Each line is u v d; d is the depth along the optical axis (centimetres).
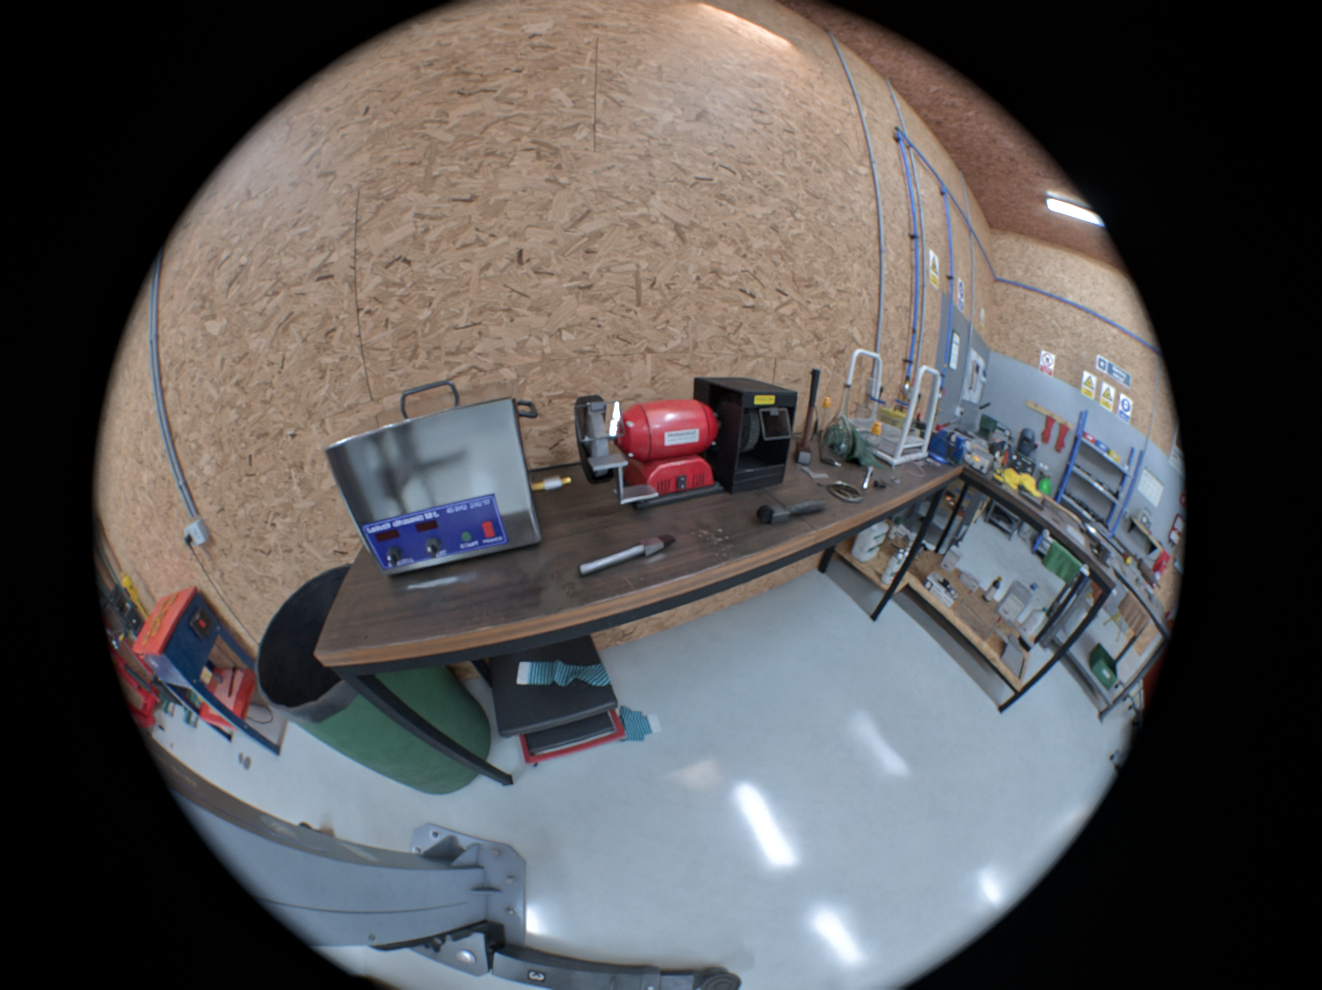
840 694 106.5
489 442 40.8
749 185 56.6
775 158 50.6
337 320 42.0
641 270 66.0
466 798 71.4
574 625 44.1
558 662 94.3
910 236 76.5
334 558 69.7
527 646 43.0
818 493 68.6
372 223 32.5
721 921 33.8
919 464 87.9
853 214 67.5
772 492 69.1
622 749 97.1
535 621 40.2
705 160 49.3
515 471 44.5
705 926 32.9
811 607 153.6
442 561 46.7
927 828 37.8
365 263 38.1
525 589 44.6
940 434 90.7
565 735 90.7
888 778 65.8
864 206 65.5
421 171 29.7
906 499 71.0
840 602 153.9
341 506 64.7
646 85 27.9
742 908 37.3
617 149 42.9
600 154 42.9
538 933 28.2
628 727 103.7
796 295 82.8
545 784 82.5
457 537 45.6
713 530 56.9
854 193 61.3
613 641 138.5
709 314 78.5
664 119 38.1
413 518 41.0
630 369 80.1
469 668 115.6
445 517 43.2
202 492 30.7
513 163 38.1
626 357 77.9
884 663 114.3
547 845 61.2
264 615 60.7
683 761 91.9
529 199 46.1
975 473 87.8
